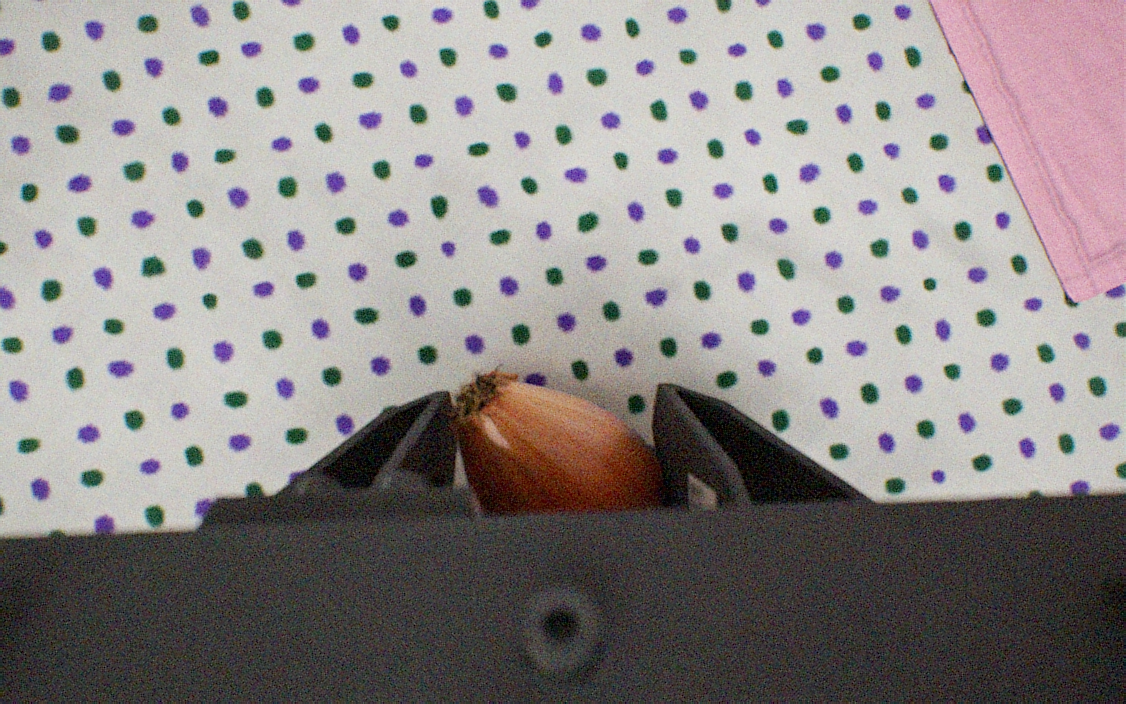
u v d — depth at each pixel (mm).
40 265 126
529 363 129
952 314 134
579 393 129
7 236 126
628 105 133
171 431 125
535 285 130
